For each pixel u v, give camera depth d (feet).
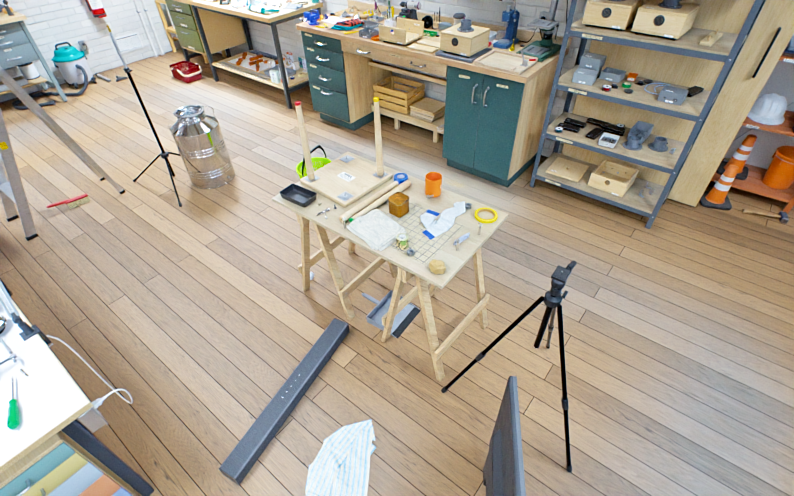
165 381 7.229
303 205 6.620
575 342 7.556
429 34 11.110
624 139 9.638
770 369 7.053
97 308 8.481
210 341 7.810
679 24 7.543
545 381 7.016
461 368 7.241
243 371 7.326
